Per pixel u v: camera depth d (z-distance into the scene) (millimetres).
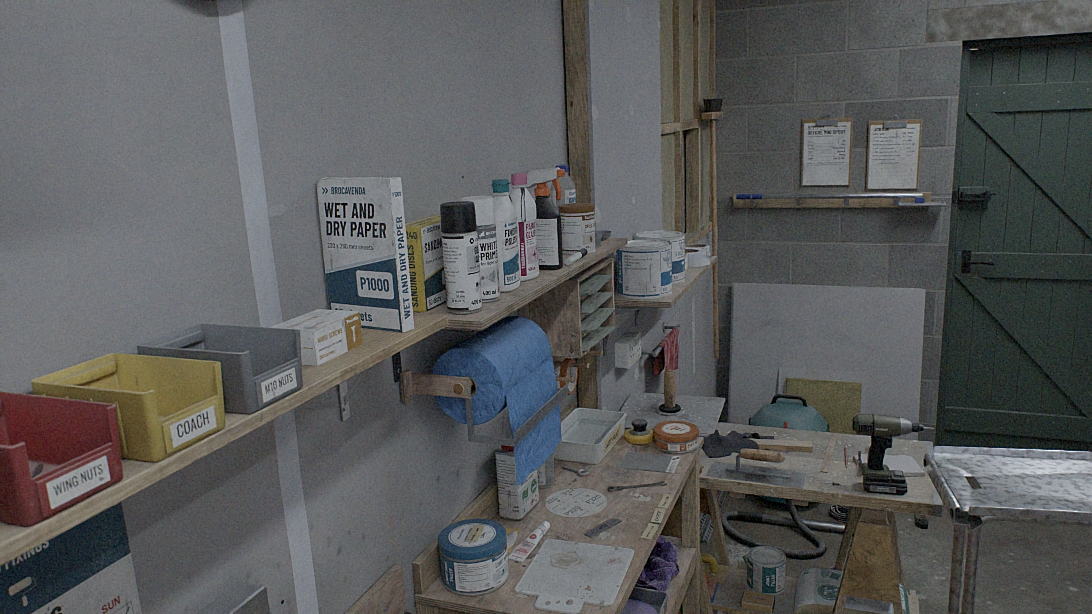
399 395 1554
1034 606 2976
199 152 1068
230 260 1128
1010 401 4098
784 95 3977
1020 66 3750
